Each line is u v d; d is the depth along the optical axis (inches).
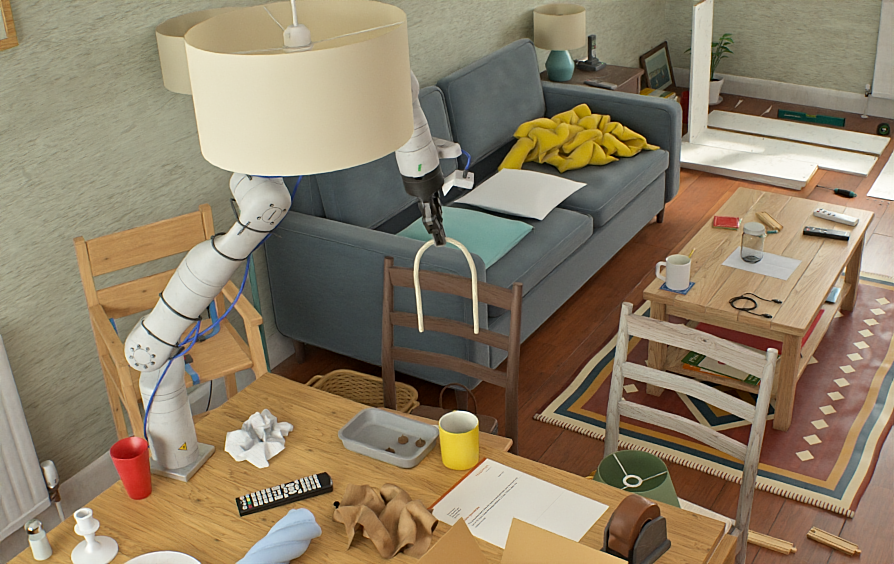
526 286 143.80
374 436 89.57
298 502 82.37
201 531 79.64
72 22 112.29
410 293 135.29
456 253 133.39
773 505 123.25
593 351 155.91
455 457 84.35
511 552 66.75
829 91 245.45
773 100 253.81
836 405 140.14
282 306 149.87
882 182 206.43
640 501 73.18
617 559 63.16
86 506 82.67
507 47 181.03
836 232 148.57
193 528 79.97
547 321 164.29
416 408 130.89
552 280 153.35
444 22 175.84
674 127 182.01
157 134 126.96
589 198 163.49
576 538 77.24
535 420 141.20
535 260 146.48
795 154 220.24
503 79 177.41
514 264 144.51
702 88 227.84
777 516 121.46
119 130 121.65
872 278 170.85
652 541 73.62
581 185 161.78
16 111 108.70
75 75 114.33
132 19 119.46
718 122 239.33
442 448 84.89
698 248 147.68
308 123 55.15
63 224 117.55
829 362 149.61
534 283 145.77
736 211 158.13
